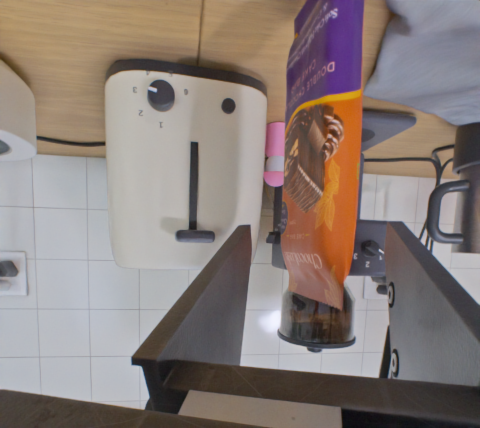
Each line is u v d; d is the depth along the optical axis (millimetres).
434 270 69
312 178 189
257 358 704
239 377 52
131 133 279
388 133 404
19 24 244
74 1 219
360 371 740
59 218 620
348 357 732
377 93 293
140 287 655
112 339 660
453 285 62
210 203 300
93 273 640
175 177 289
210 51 270
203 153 291
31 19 238
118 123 283
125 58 283
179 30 244
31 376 649
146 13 228
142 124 278
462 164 394
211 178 296
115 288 649
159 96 266
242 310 109
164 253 301
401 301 87
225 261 87
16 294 619
